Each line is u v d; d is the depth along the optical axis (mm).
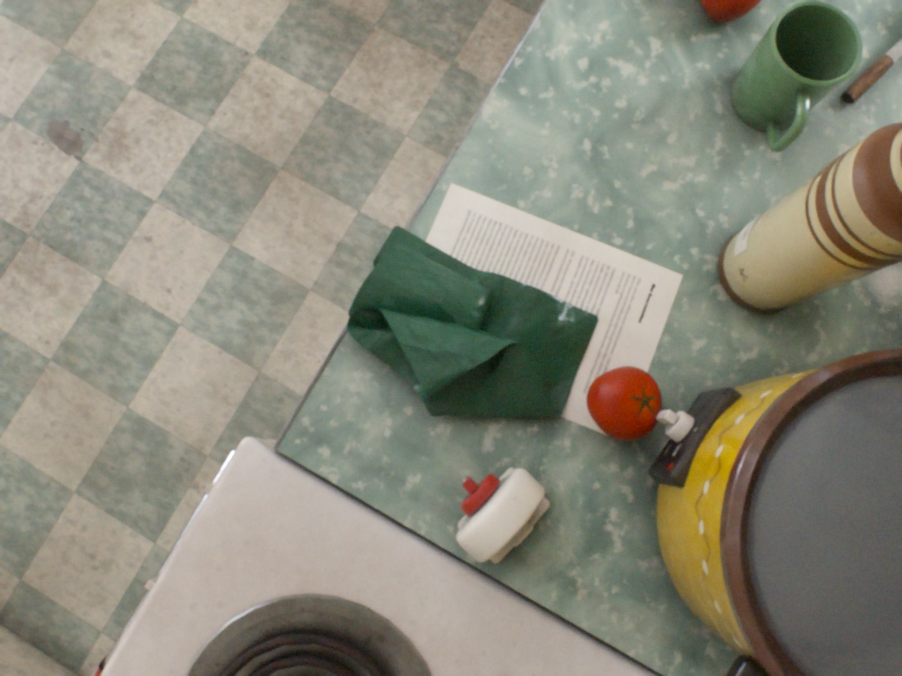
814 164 610
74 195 1549
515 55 625
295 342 1499
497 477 564
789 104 558
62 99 1587
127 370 1486
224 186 1555
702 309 588
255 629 546
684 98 619
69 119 1579
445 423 571
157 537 1430
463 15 1629
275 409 1475
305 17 1625
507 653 547
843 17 533
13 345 1493
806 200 438
